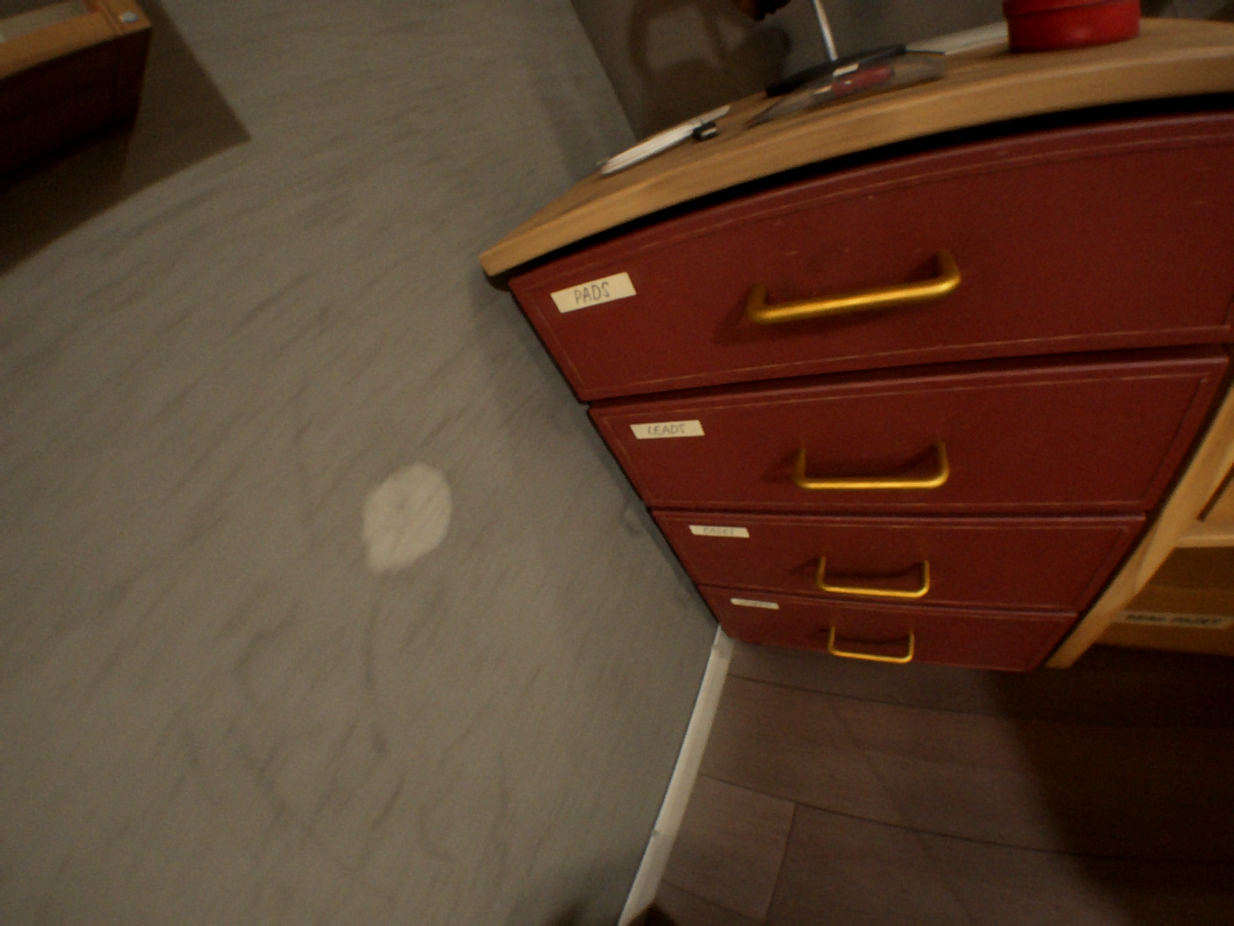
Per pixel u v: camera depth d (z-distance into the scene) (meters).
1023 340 0.206
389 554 0.277
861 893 0.433
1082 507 0.260
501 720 0.346
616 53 0.497
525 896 0.344
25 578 0.115
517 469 0.379
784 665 0.739
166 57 0.147
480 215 0.347
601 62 0.513
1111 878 0.280
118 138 0.138
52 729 0.113
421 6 0.281
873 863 0.454
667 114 0.541
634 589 0.531
